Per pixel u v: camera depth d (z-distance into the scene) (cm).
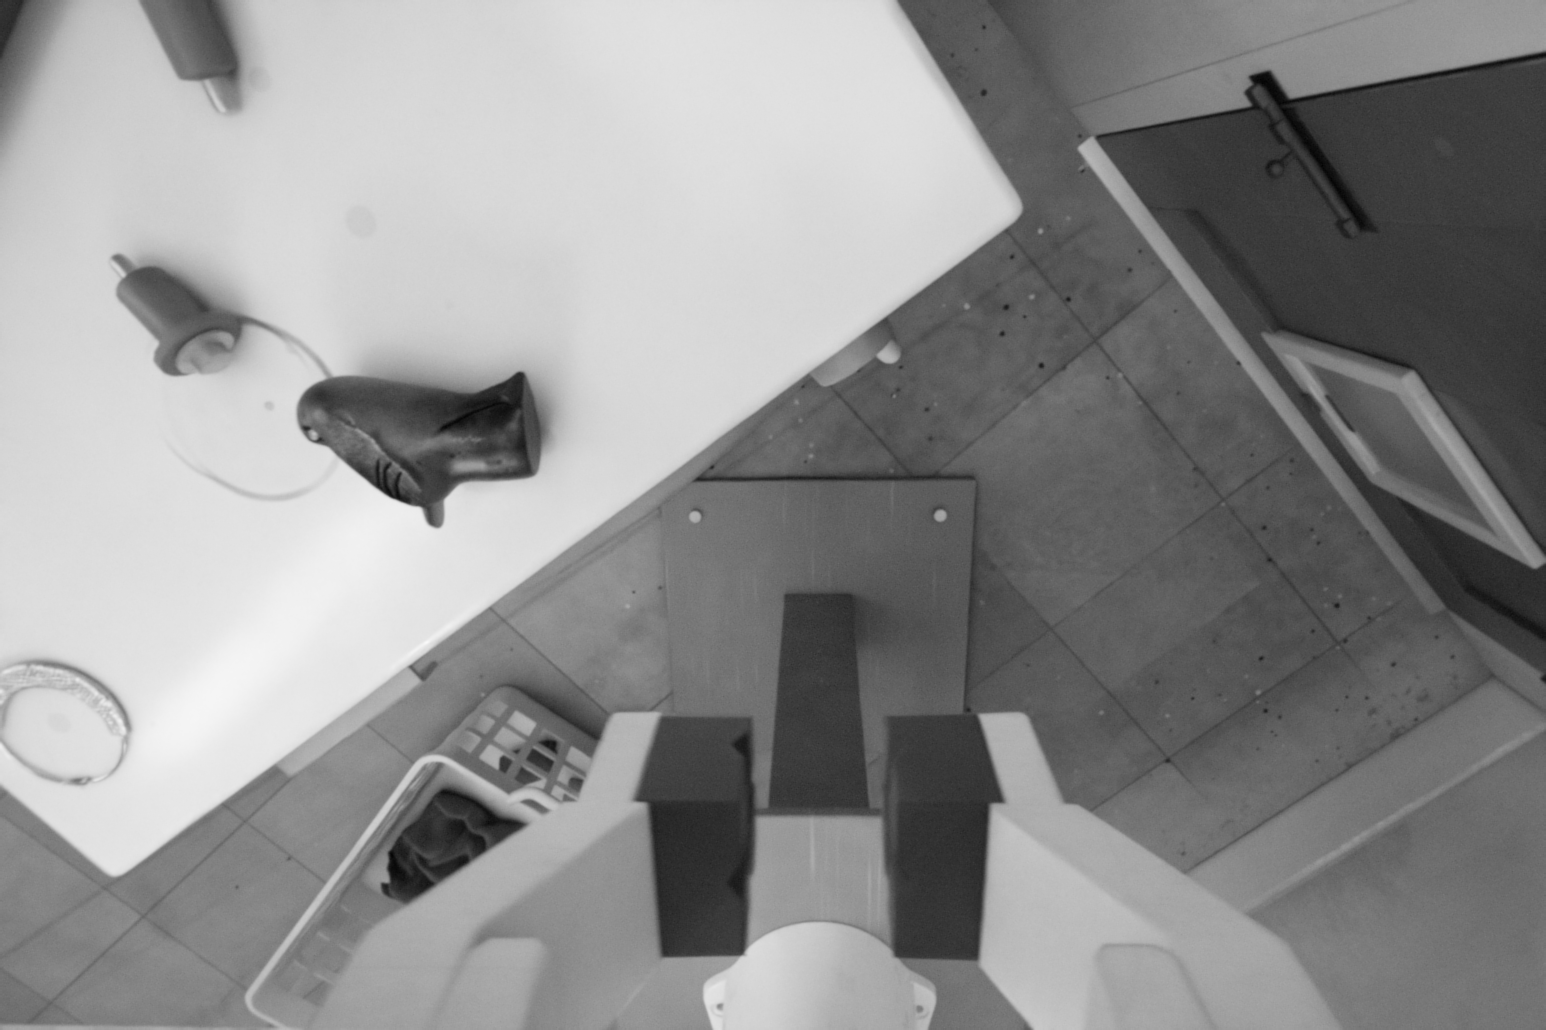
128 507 43.2
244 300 39.8
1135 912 6.6
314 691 46.3
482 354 40.3
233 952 163.6
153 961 164.9
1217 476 129.0
